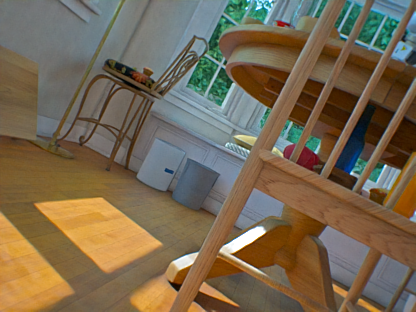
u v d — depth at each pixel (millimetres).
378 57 883
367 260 1087
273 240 1320
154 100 2707
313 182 731
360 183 732
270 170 755
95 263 1073
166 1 2941
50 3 2071
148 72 2560
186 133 2850
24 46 2047
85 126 2969
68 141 2768
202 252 744
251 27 1096
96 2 2378
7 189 1291
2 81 1811
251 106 3275
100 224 1401
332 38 929
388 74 916
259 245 1295
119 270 1104
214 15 2933
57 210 1327
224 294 1324
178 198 2560
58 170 1851
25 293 784
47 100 2421
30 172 1601
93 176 2085
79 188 1725
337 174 802
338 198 733
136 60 2955
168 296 1095
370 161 725
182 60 2461
